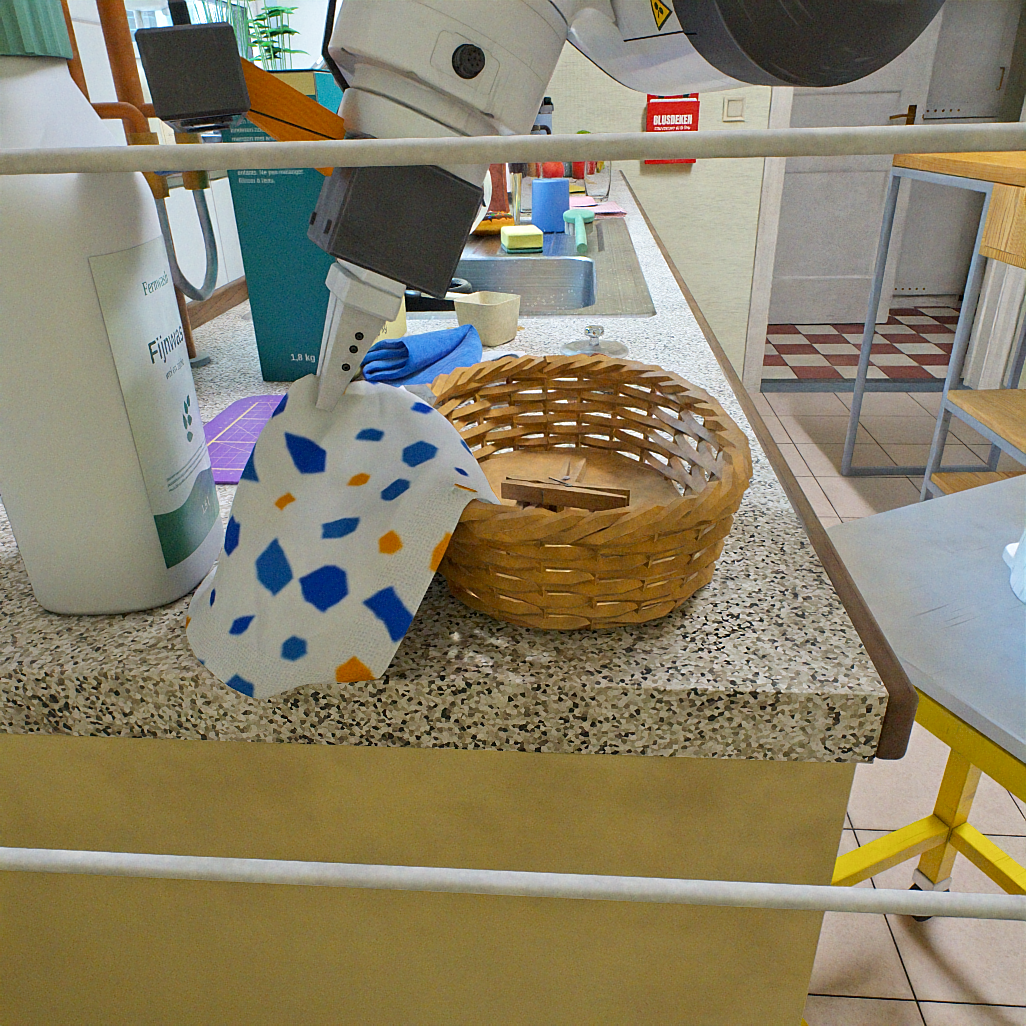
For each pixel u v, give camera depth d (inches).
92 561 15.05
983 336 133.21
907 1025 43.14
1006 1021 43.18
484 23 11.69
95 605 15.47
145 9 35.95
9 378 13.46
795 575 16.43
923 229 183.18
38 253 12.67
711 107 119.49
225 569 14.33
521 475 20.39
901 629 25.89
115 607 15.52
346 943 16.98
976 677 23.65
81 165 8.21
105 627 15.38
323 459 14.77
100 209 13.07
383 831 15.41
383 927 16.66
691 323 35.58
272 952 17.31
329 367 14.00
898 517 32.82
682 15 11.51
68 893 16.95
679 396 19.05
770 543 17.65
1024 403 74.53
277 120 12.37
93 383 13.71
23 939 17.77
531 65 12.41
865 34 10.54
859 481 104.79
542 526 12.89
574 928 16.22
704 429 18.01
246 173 26.18
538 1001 17.36
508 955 16.75
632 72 14.30
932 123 173.83
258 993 18.00
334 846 15.69
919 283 188.56
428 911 16.33
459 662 14.12
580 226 56.49
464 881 9.47
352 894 16.28
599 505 17.54
